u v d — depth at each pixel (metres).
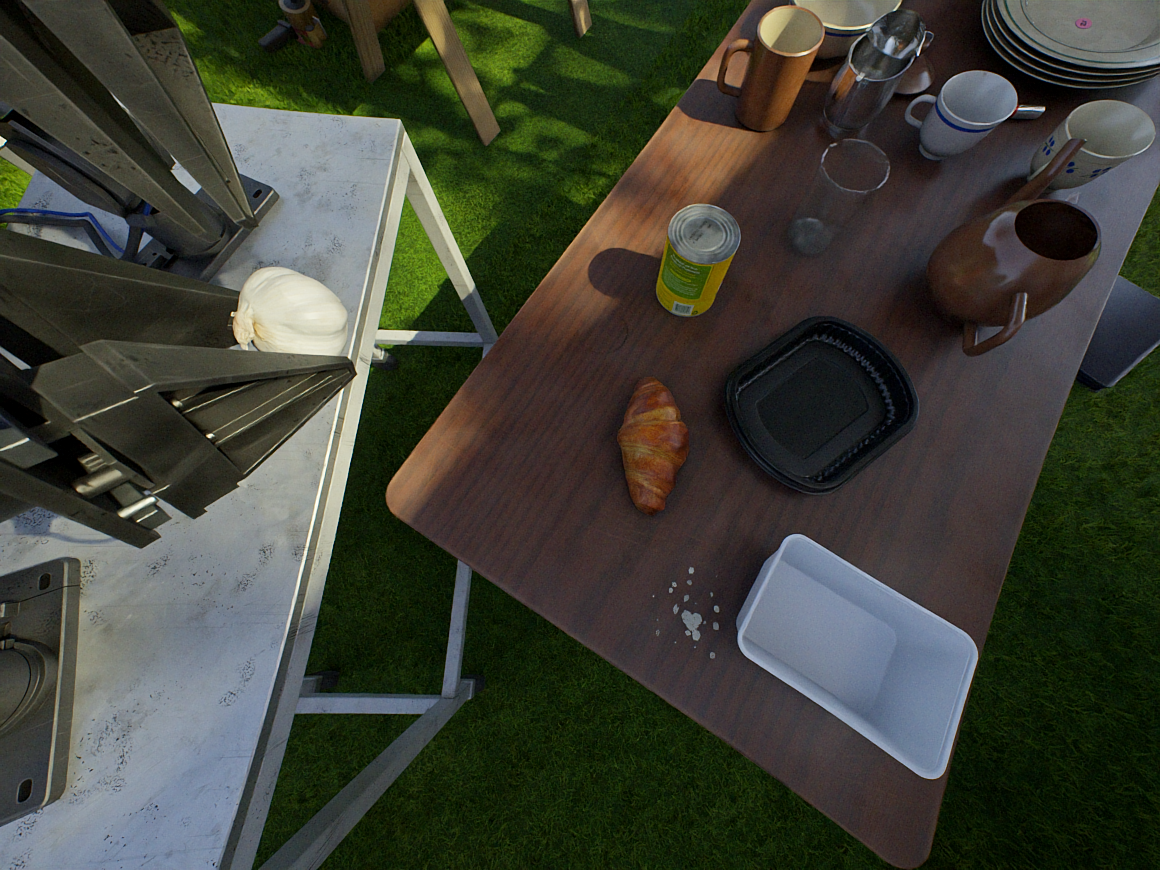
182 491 0.172
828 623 0.430
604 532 0.456
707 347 0.520
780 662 0.406
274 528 0.422
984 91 0.574
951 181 0.595
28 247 0.166
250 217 0.205
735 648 0.424
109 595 0.405
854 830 0.384
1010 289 0.452
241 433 0.200
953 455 0.483
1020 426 0.493
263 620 0.398
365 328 0.510
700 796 0.994
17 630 0.389
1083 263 0.435
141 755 0.370
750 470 0.476
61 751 0.368
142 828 0.357
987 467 0.479
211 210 0.498
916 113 0.630
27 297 0.165
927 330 0.529
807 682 0.391
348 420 0.481
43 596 0.396
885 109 0.633
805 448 0.483
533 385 0.504
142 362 0.146
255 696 0.381
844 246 0.565
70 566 0.406
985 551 0.453
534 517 0.460
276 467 0.440
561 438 0.486
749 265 0.555
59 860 0.354
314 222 0.529
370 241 0.522
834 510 0.464
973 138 0.559
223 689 0.383
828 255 0.560
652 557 0.449
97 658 0.391
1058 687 1.065
